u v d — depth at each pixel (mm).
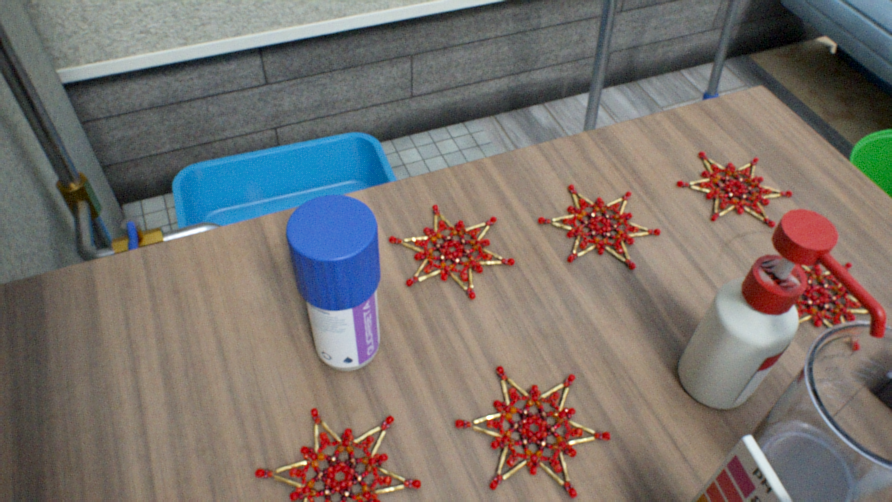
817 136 498
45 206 901
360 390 347
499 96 1794
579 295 393
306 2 1356
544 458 324
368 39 1508
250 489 312
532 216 431
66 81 1271
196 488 311
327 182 1609
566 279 400
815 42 2151
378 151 1522
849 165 479
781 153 483
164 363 351
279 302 379
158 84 1384
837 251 425
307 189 1601
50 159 879
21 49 1032
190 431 328
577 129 1816
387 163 1498
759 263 299
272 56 1443
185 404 337
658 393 354
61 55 1238
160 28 1276
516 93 1811
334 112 1613
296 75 1499
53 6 1174
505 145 1760
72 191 914
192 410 335
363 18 1429
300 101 1552
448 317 378
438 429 335
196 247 401
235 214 1546
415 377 353
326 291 297
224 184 1511
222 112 1491
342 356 340
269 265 395
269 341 363
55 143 865
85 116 1370
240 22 1331
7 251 702
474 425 338
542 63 1772
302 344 362
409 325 374
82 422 328
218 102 1469
